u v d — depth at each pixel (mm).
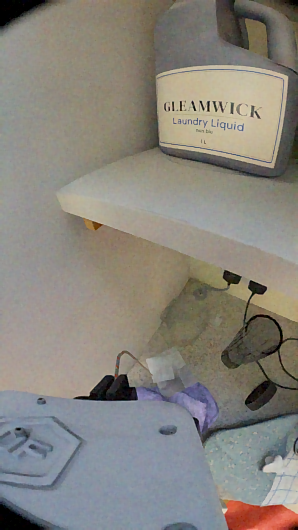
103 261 186
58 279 137
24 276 104
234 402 329
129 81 99
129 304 279
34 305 119
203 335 463
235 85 64
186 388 351
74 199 96
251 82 57
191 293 559
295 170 139
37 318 125
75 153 103
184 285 579
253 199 81
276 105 62
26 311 112
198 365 406
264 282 64
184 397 324
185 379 365
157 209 73
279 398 313
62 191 101
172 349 433
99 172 120
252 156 95
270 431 227
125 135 135
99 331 225
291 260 51
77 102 79
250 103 69
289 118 67
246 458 191
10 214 80
